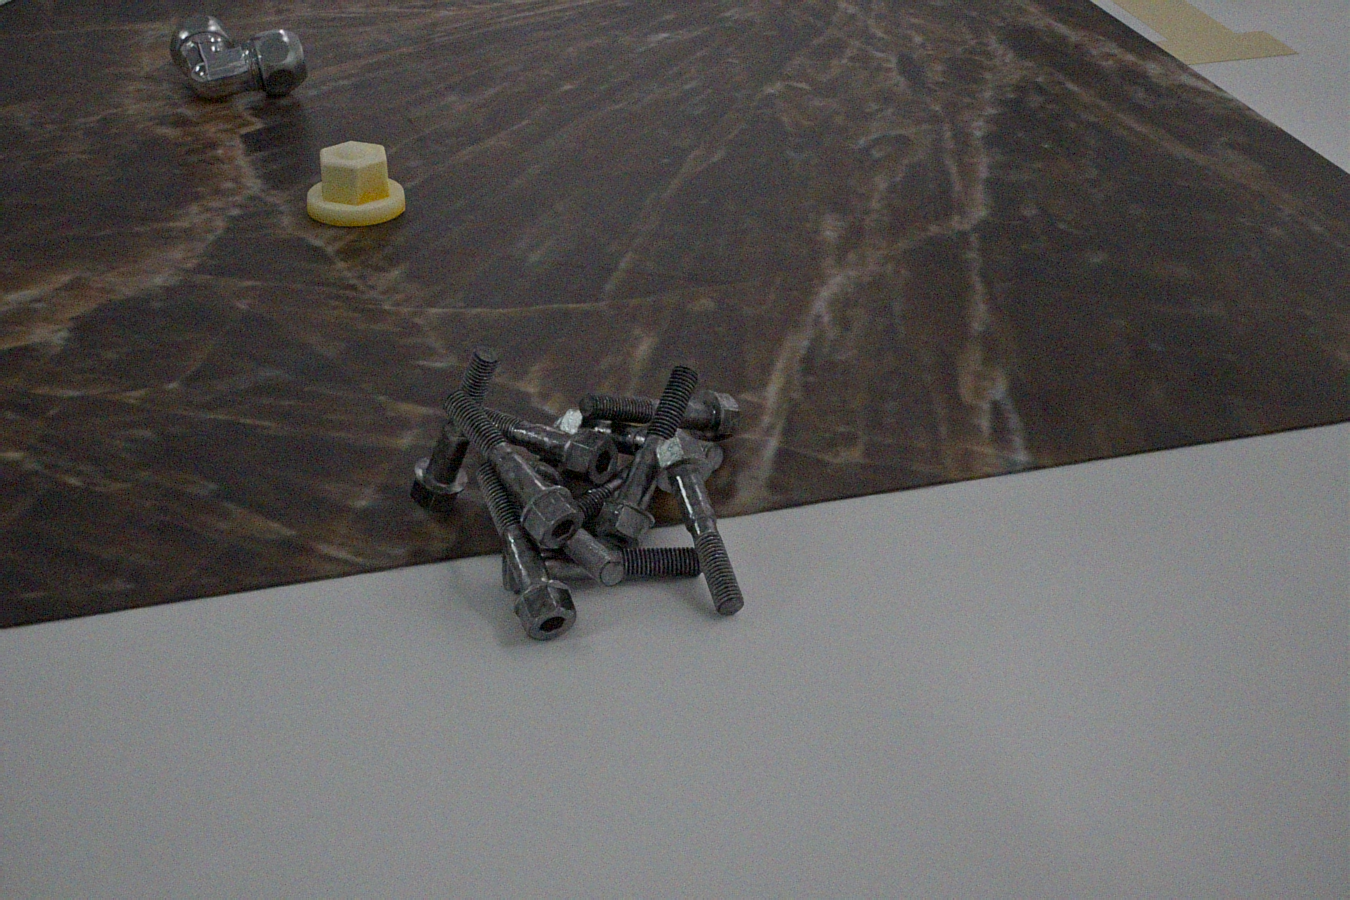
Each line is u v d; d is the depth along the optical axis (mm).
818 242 855
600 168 917
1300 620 640
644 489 669
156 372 767
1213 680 615
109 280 829
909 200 888
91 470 711
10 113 971
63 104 979
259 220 874
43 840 559
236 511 689
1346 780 577
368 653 627
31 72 1013
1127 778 578
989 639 632
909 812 567
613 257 844
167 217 877
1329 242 853
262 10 1084
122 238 860
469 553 668
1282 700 607
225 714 603
